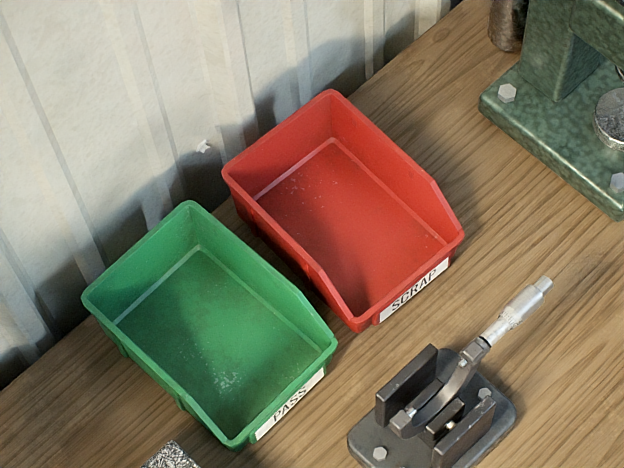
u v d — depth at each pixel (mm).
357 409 1067
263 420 1030
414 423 967
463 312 1101
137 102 1018
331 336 1054
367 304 1104
